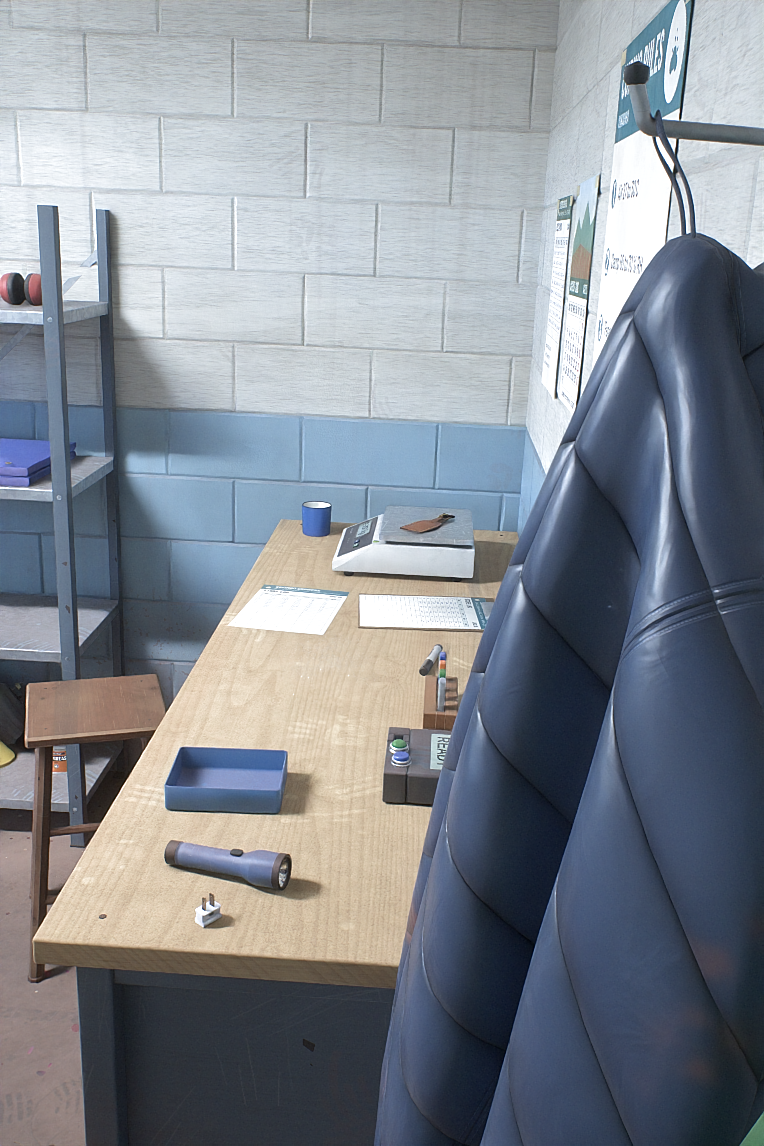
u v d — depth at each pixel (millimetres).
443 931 702
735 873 527
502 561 2865
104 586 3338
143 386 3145
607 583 658
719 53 1057
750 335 633
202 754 1689
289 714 1907
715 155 1048
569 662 667
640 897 552
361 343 3075
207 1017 1395
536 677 667
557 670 667
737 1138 526
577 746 675
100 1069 1372
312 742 1806
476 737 690
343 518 3232
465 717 811
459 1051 702
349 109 2894
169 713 1890
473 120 2886
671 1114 535
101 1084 1379
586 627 664
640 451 638
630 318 679
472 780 689
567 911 590
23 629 3068
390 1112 761
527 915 688
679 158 1209
